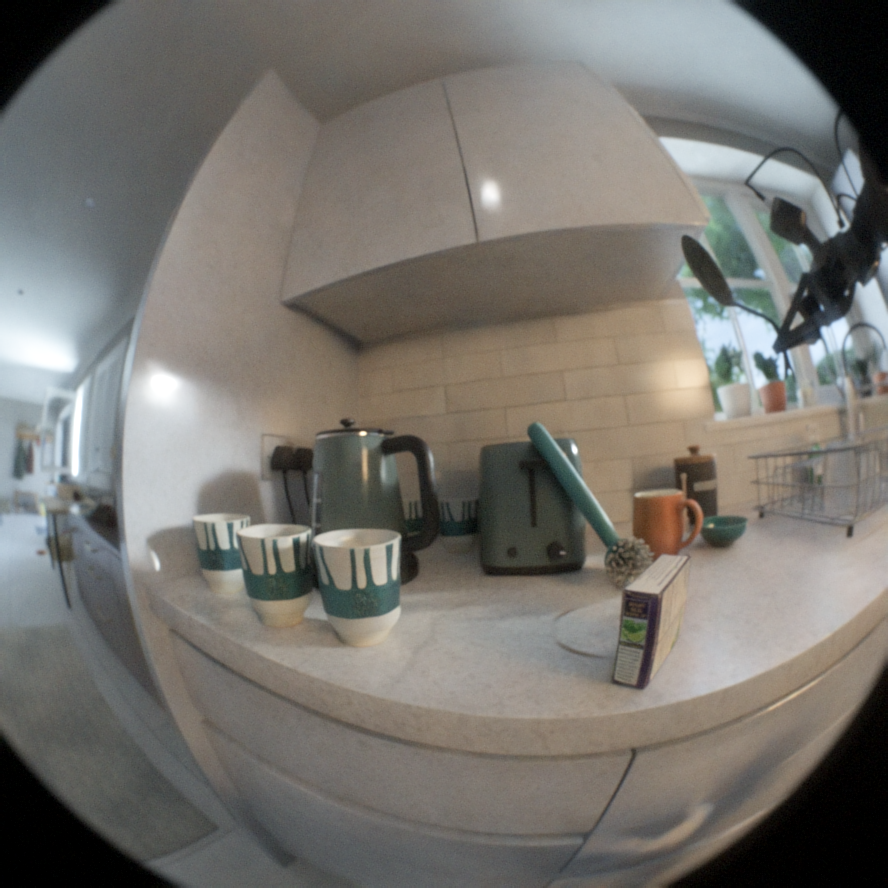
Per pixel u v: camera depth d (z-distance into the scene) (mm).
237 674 243
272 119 525
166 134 677
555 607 283
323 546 237
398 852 136
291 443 617
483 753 154
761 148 433
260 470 541
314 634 251
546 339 745
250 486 513
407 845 137
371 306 717
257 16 311
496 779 138
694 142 589
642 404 643
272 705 217
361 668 199
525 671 181
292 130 607
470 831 137
